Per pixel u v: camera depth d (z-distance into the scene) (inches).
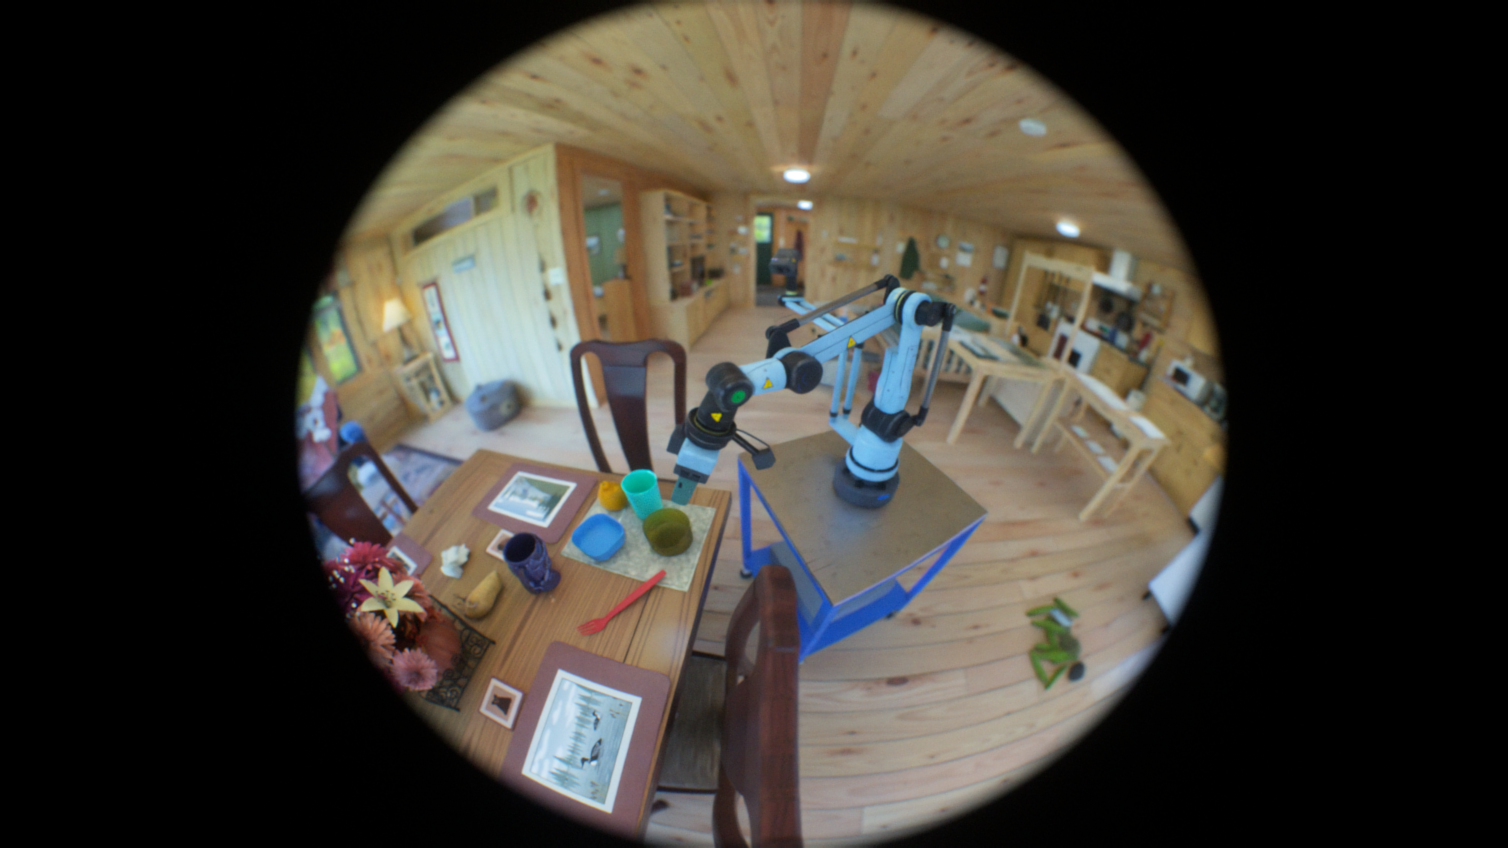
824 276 195.57
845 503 27.68
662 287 119.00
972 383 71.59
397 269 63.88
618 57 19.94
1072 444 82.38
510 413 88.31
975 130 36.74
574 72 20.64
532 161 49.36
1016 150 38.31
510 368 89.80
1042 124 23.02
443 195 49.55
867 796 18.24
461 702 9.05
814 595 35.94
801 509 27.12
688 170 103.02
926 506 27.01
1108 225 54.46
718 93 36.92
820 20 14.52
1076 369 105.85
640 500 23.74
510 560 17.19
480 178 48.90
